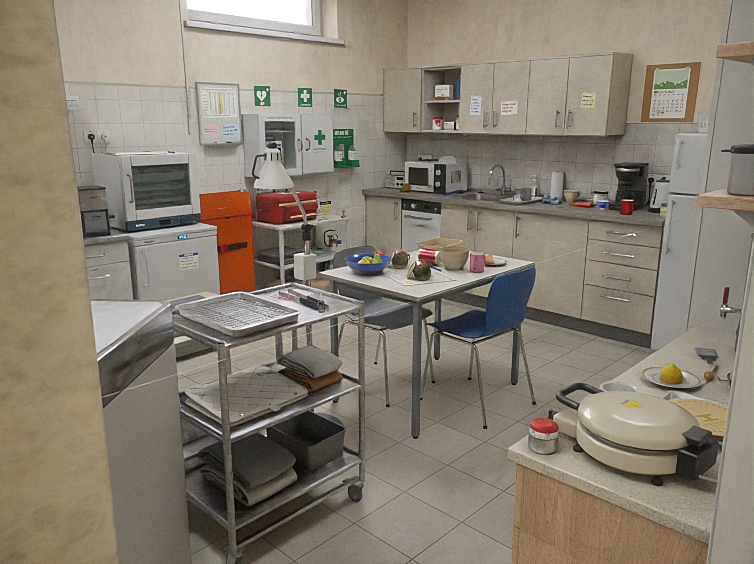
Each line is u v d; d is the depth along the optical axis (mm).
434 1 5747
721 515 1000
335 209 5740
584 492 1288
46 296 131
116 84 4158
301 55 5178
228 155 4848
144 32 4236
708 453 1256
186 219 4154
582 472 1304
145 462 1772
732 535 995
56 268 131
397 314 3702
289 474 2404
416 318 3015
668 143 4578
